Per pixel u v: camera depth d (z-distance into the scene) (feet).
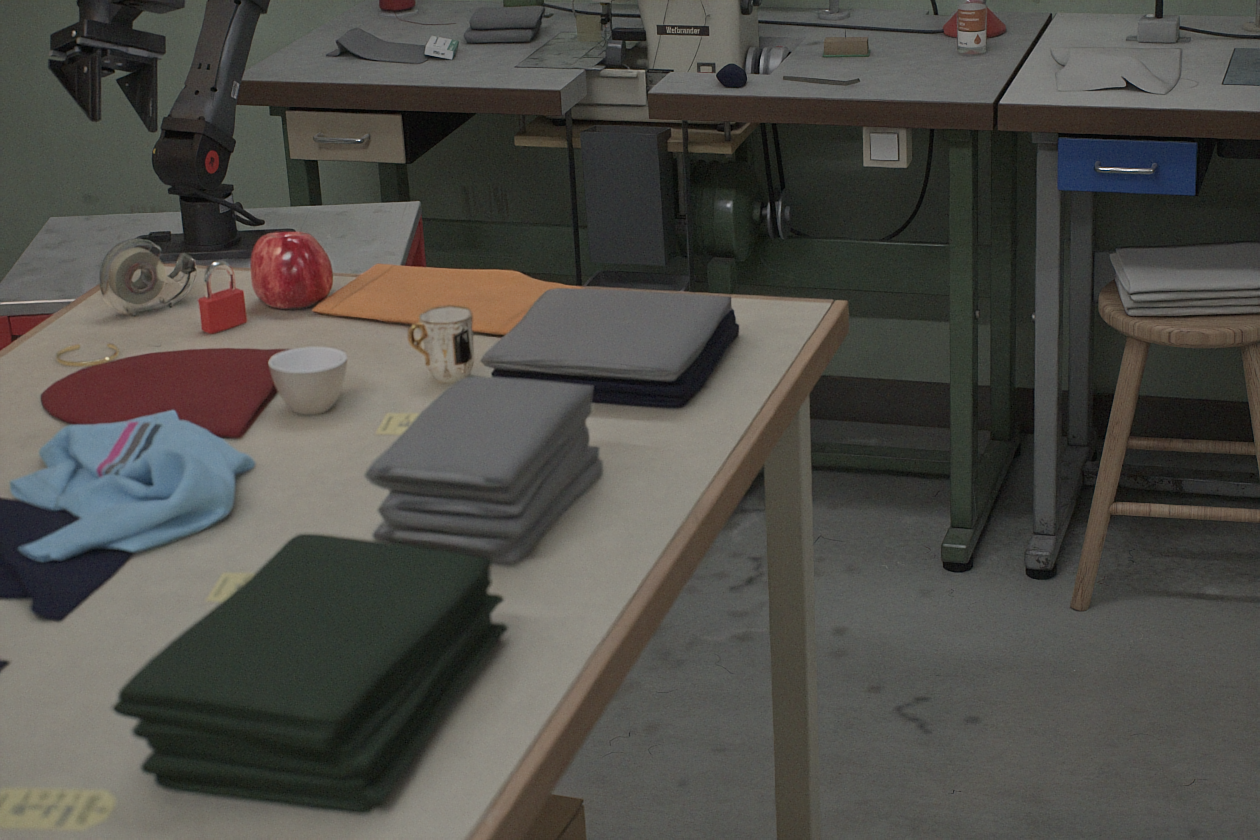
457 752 5.670
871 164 12.230
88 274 9.444
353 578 5.990
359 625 5.768
